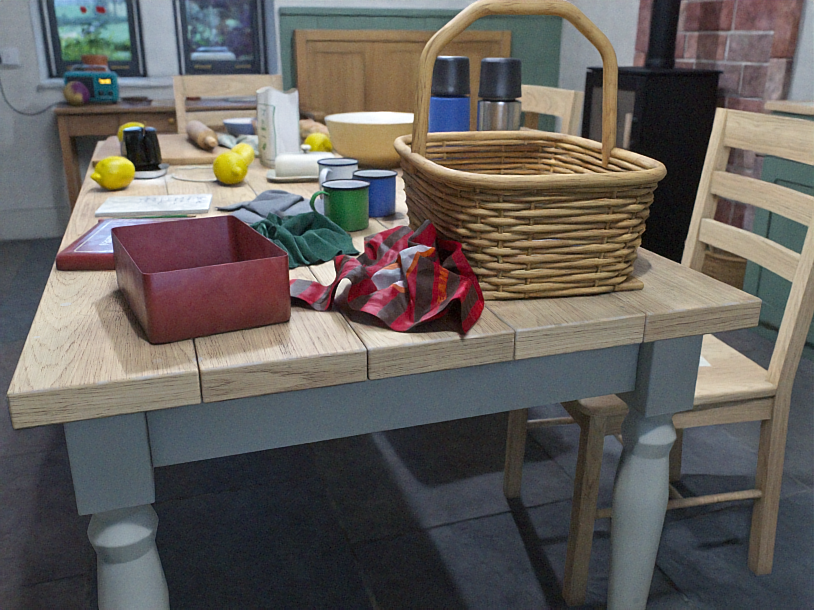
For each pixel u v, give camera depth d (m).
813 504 1.886
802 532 1.780
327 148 2.063
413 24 4.553
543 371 1.045
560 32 4.869
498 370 1.020
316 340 0.868
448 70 1.488
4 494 1.909
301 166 1.774
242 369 0.807
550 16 4.796
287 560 1.677
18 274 3.636
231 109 3.969
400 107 4.634
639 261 1.178
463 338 0.884
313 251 1.187
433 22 4.588
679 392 1.098
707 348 1.658
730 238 1.654
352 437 2.187
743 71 3.426
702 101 3.461
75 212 1.475
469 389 1.015
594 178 0.933
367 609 1.536
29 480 1.969
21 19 3.914
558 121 5.078
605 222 0.977
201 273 0.849
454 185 0.957
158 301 0.835
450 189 0.974
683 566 1.664
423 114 1.075
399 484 1.960
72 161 3.836
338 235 1.253
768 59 3.287
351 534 1.764
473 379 1.012
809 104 2.596
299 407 0.942
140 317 0.884
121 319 0.928
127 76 4.447
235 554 1.695
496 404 1.037
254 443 0.938
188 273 0.842
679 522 1.814
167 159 1.986
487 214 0.947
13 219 4.189
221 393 0.809
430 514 1.839
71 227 1.362
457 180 0.940
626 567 1.208
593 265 0.997
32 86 4.028
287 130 1.913
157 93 4.234
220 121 2.917
